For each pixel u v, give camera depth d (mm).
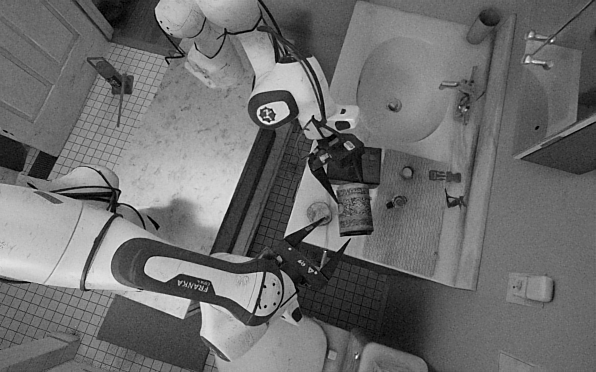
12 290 1779
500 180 909
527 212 753
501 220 848
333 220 1011
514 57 1034
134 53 2171
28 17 1595
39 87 1744
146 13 2256
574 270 578
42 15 1662
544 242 671
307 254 1803
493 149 970
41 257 358
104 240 392
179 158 1106
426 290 1200
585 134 505
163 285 403
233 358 532
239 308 454
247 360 1276
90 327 1722
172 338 1690
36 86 1726
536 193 740
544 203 705
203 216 1051
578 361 521
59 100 1883
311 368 1266
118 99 2081
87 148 1994
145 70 2135
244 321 465
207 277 432
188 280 418
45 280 376
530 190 765
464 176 1042
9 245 341
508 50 1060
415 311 1247
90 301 1757
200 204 1062
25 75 1652
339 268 1781
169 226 1034
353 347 1185
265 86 646
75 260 376
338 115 672
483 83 1130
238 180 1082
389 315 1550
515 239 768
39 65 1709
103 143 2001
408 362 969
